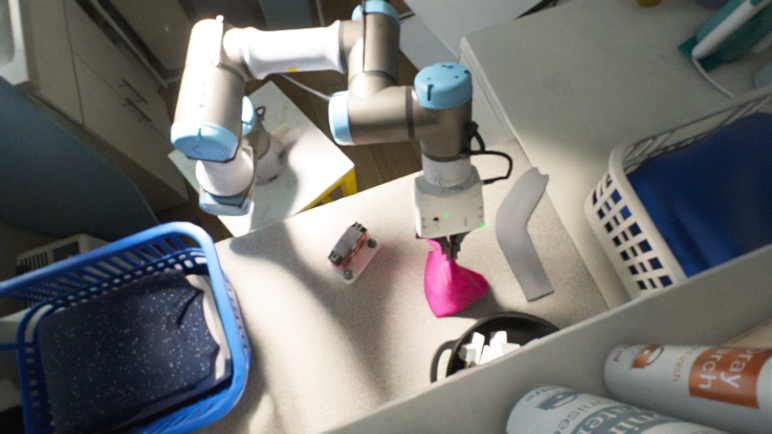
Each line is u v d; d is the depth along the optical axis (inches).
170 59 69.38
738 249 24.56
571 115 34.57
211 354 25.28
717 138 26.33
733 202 25.48
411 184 32.59
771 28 32.63
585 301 29.76
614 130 34.13
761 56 36.46
